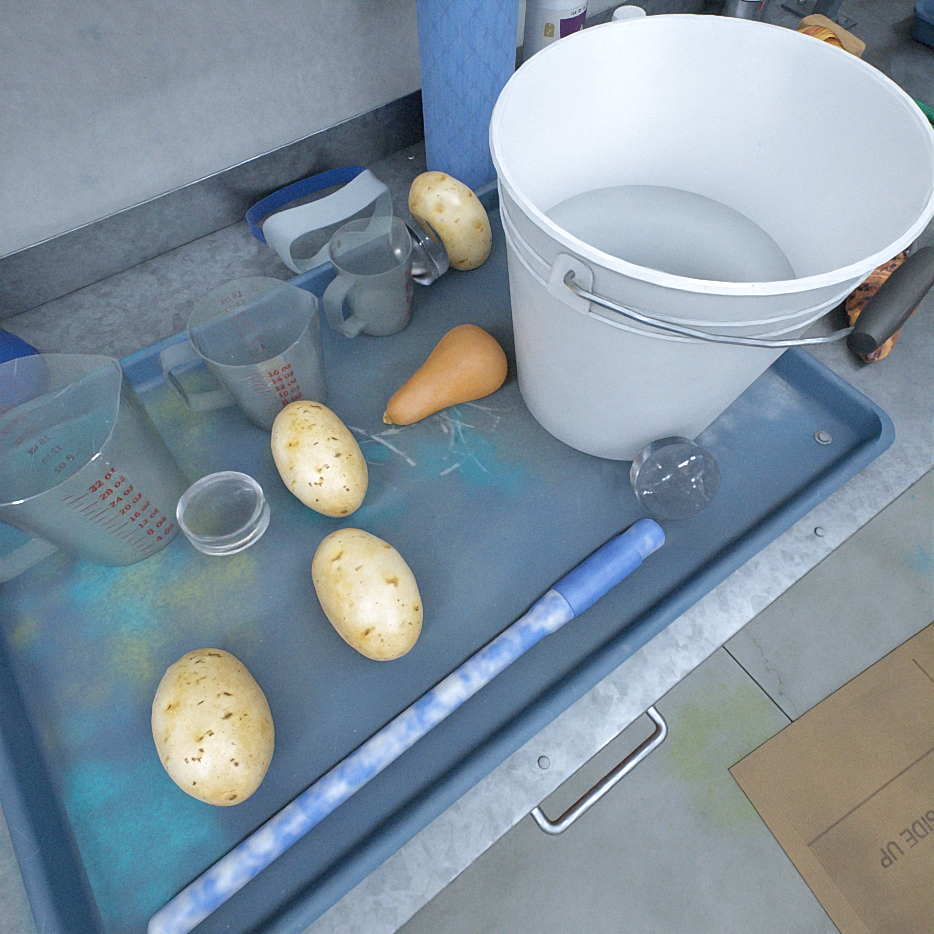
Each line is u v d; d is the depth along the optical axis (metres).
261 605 0.461
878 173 0.382
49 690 0.433
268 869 0.381
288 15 0.597
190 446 0.530
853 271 0.300
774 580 0.474
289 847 0.376
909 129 0.362
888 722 1.239
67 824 0.391
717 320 0.325
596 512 0.497
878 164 0.383
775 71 0.419
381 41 0.670
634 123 0.467
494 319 0.599
